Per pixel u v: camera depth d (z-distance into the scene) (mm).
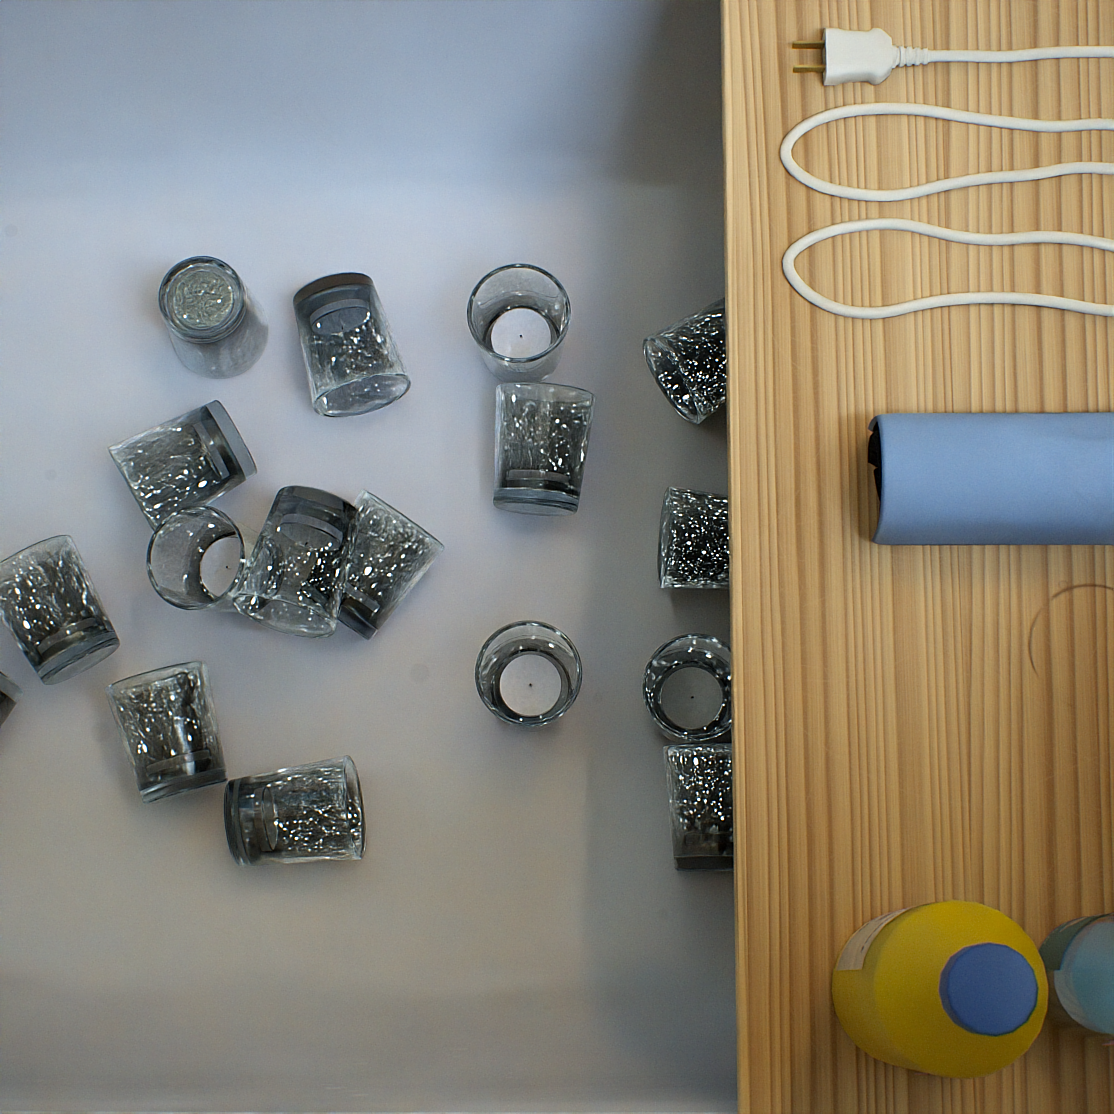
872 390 1074
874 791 1036
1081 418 1020
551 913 1322
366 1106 1042
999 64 1107
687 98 1360
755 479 1066
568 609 1362
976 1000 801
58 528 1374
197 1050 1212
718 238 1405
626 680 1353
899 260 1087
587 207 1407
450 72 1337
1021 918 1024
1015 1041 849
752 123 1102
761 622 1052
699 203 1407
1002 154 1098
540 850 1332
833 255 1088
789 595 1055
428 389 1390
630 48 1315
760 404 1073
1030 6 1113
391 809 1338
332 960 1314
